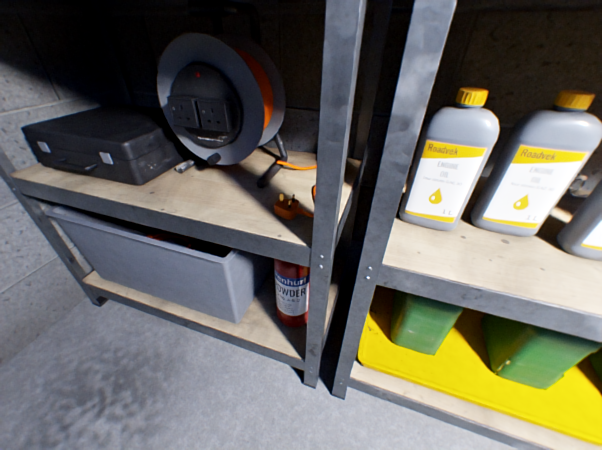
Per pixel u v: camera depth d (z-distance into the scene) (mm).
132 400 767
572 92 385
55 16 785
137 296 905
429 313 646
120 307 1022
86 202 644
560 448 582
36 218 777
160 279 804
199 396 777
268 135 714
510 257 461
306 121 817
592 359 716
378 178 360
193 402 764
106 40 868
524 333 608
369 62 661
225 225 532
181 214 562
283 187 660
